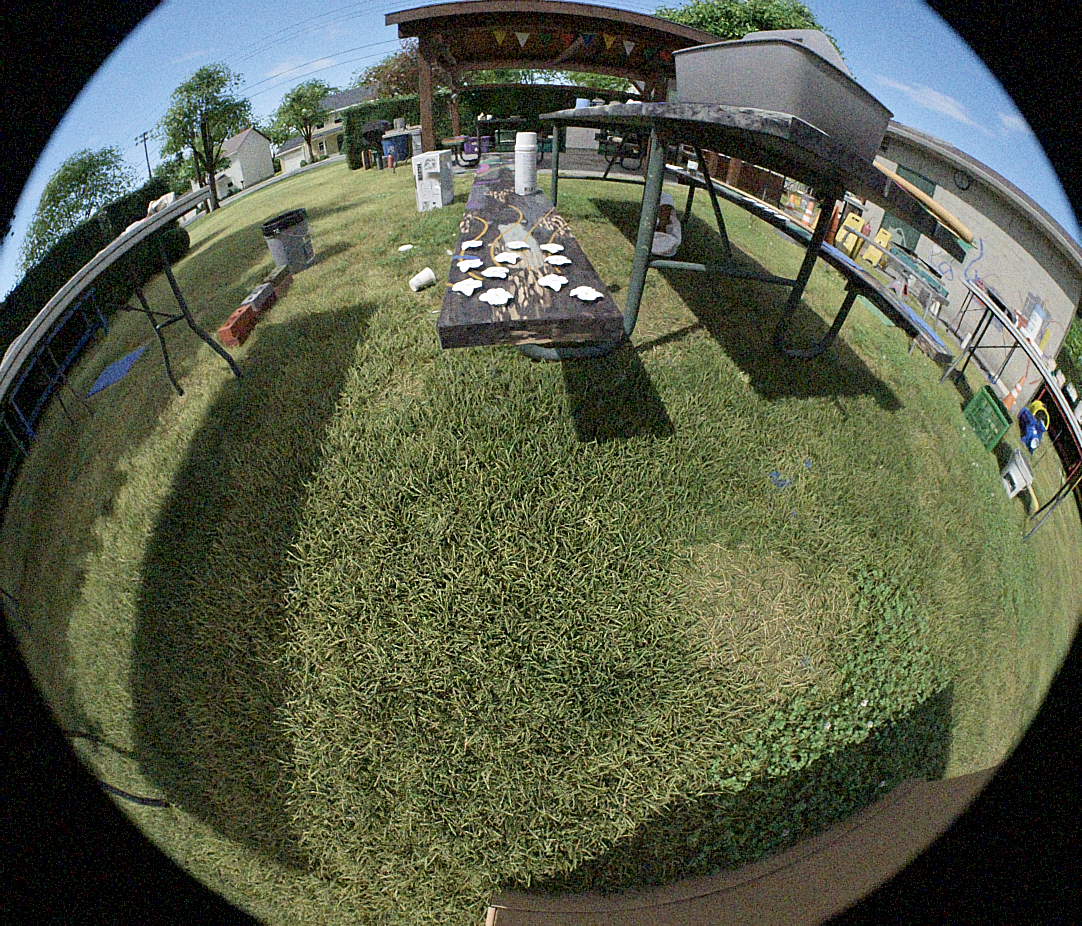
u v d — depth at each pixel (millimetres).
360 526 639
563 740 434
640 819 301
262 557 563
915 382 1131
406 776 346
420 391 952
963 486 701
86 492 541
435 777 368
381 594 571
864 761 259
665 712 461
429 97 2706
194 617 433
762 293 1474
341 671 465
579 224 2014
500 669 508
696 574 642
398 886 154
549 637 565
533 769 371
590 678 513
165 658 331
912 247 2999
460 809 320
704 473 753
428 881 178
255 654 455
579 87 5069
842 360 1187
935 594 470
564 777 384
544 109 5782
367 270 1562
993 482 686
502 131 5564
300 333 1196
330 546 605
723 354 1139
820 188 620
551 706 478
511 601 577
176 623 400
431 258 1635
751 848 198
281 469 749
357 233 1991
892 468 773
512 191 941
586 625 559
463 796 338
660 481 755
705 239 2048
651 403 925
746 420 874
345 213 2398
